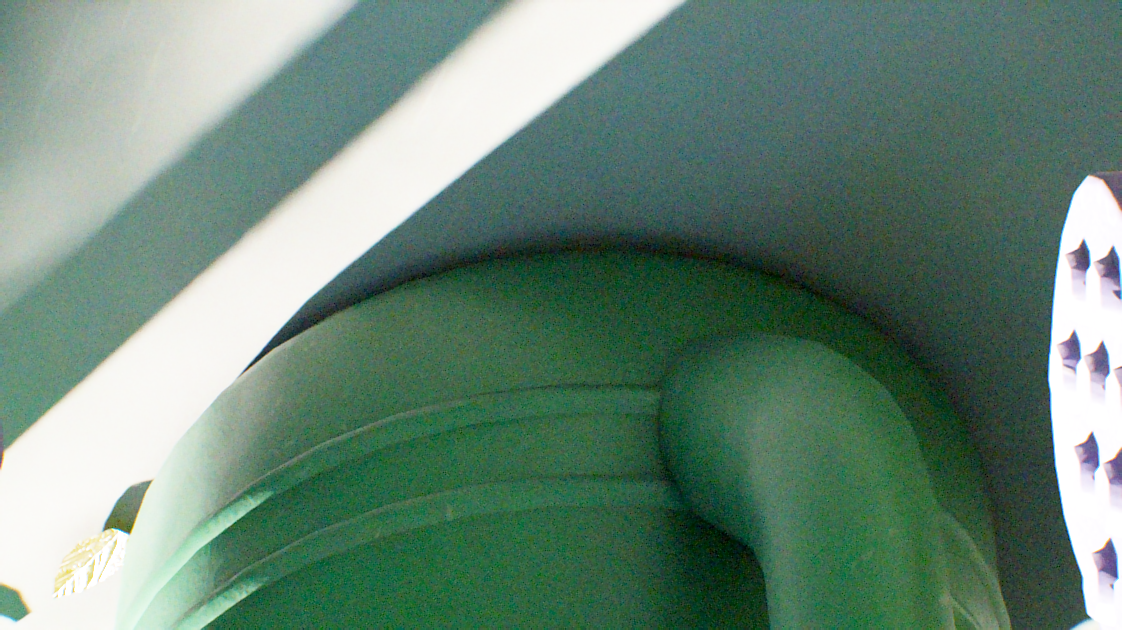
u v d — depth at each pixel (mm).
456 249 362
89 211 357
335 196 354
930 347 376
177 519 373
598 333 345
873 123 342
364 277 366
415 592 324
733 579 321
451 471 334
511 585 320
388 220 357
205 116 343
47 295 370
